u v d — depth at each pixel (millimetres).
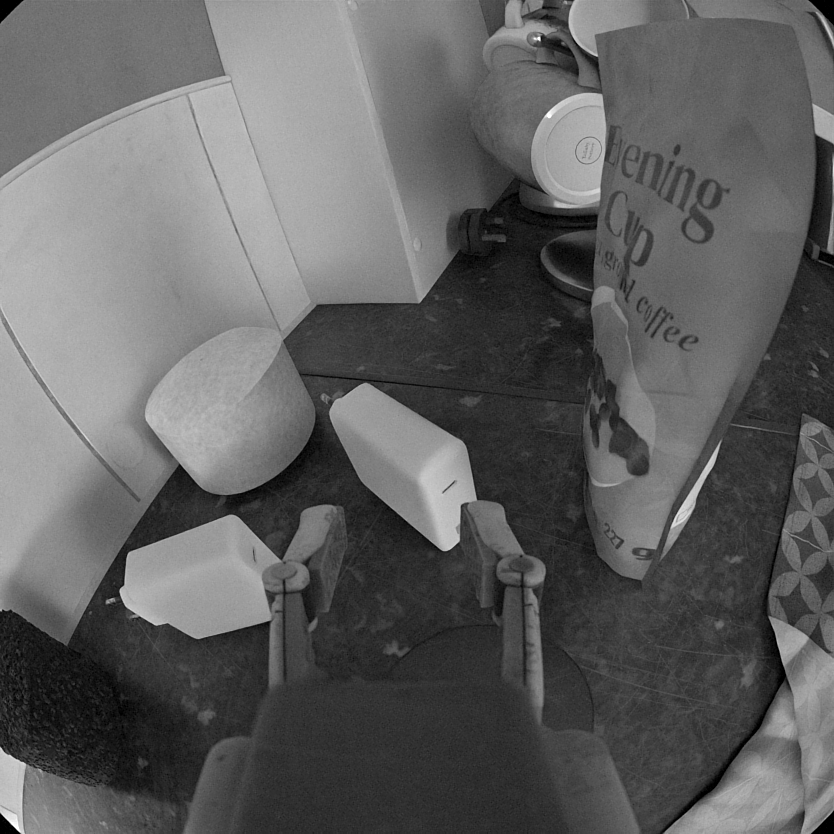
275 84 242
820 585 111
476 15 411
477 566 104
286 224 352
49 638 129
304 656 67
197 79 218
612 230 108
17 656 92
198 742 134
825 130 250
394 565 195
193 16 173
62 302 180
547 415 243
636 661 133
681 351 85
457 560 190
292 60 222
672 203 74
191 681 161
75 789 87
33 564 166
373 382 301
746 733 85
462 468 165
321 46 209
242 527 160
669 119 69
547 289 345
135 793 102
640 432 115
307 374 327
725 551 152
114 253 208
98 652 174
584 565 172
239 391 209
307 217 339
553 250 367
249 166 298
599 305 131
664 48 55
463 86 398
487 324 323
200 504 251
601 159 229
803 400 193
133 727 137
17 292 145
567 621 156
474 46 417
